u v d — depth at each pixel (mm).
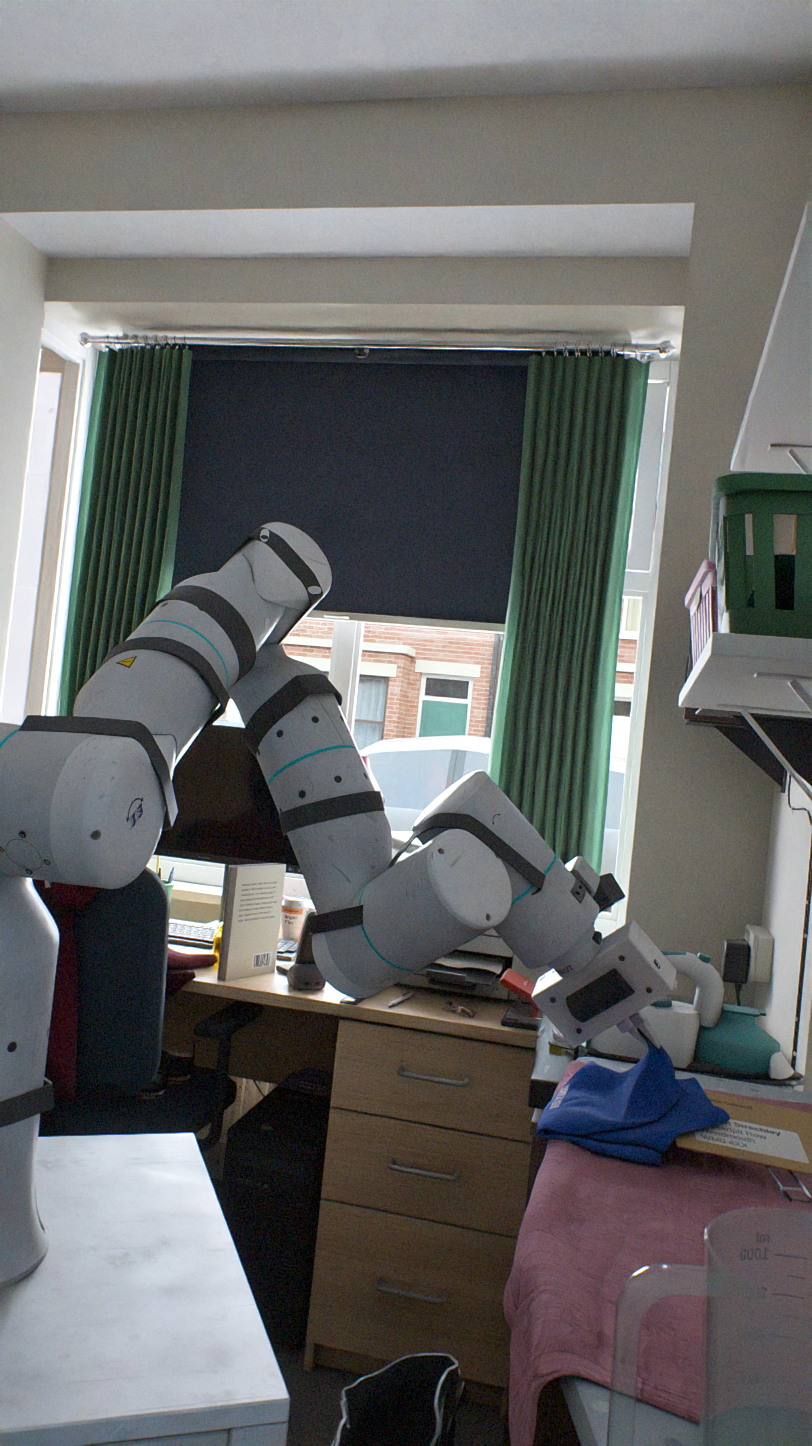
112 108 2565
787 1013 1719
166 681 910
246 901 2198
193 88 2451
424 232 2505
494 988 2212
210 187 2504
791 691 1074
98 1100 2173
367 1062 2075
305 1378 2081
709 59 2172
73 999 1957
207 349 2981
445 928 971
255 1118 2268
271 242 2636
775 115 2227
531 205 2333
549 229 2430
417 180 2393
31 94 2541
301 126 2460
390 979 1050
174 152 2528
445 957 2271
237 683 1141
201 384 3024
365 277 2662
